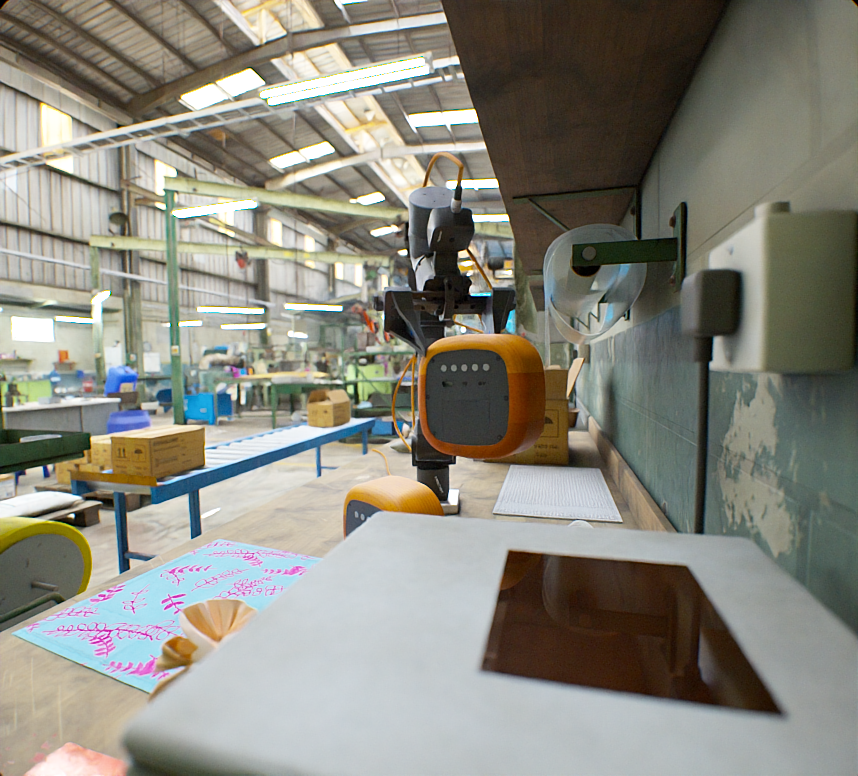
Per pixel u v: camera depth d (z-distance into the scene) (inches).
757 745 4.40
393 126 577.08
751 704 4.96
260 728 4.78
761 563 8.49
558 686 5.37
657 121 21.68
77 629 16.97
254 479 165.03
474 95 19.52
